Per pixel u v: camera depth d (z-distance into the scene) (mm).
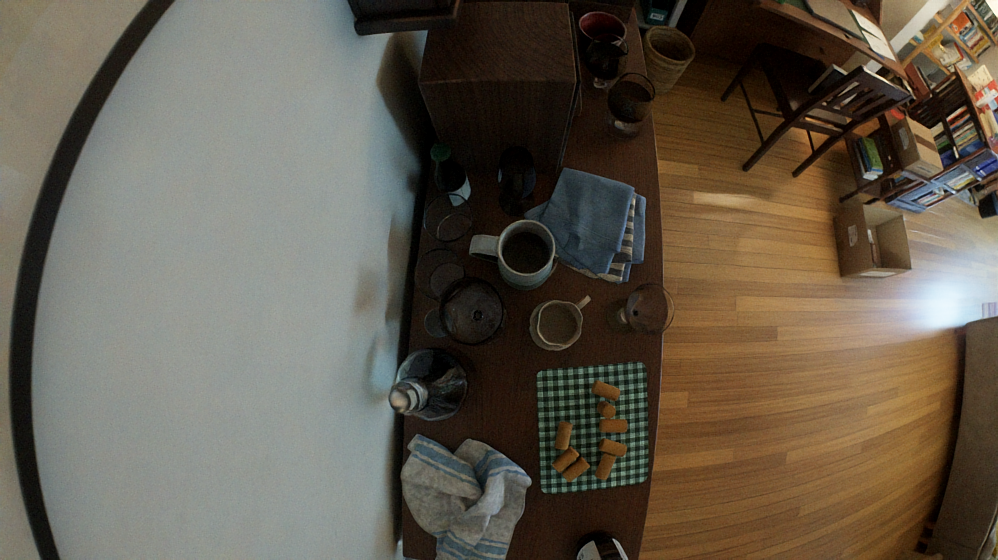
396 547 555
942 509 819
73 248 84
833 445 1216
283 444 270
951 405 1155
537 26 442
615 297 631
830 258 1425
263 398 249
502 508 541
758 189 1506
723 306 1391
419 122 656
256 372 243
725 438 1268
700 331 1371
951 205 1496
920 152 874
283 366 283
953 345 1257
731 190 1504
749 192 1502
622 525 539
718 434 1273
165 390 145
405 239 639
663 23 1510
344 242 405
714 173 1523
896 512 1039
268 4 200
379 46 427
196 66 151
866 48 841
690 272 1425
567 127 539
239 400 218
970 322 1104
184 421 157
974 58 715
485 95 453
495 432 584
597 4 702
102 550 55
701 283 1414
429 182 683
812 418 1259
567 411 589
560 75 422
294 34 246
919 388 1226
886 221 1362
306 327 326
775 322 1368
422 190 724
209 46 157
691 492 1221
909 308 1345
